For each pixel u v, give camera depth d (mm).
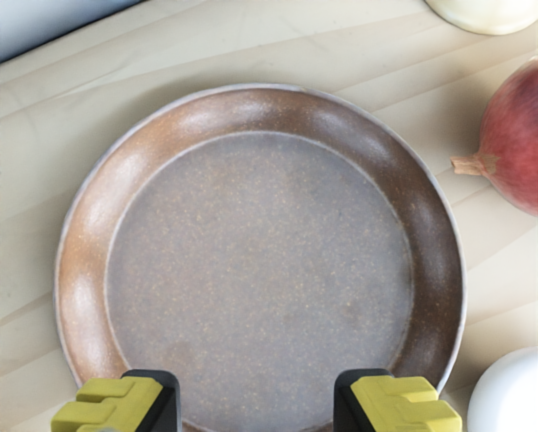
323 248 245
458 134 261
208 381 235
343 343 240
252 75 258
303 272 243
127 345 234
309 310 241
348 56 262
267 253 243
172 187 243
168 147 240
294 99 234
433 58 265
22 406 234
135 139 226
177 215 242
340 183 248
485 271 254
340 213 247
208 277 240
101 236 234
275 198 246
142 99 253
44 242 243
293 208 246
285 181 247
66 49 254
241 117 242
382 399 103
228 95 230
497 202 258
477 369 248
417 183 235
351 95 260
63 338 211
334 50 262
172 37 258
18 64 252
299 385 237
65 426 94
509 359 223
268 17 262
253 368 237
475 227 256
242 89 228
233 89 227
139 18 258
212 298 239
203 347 236
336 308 242
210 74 257
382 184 247
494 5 255
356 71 261
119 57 255
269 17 262
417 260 244
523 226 257
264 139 248
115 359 230
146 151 234
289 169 248
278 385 237
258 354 238
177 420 115
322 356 239
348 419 103
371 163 245
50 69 252
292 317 240
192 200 243
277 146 248
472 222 256
